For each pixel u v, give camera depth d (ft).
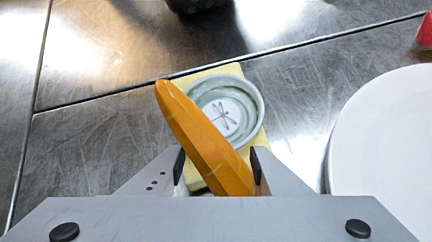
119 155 1.027
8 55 1.366
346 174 0.794
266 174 0.399
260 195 0.478
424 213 0.762
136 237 0.202
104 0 1.522
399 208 0.774
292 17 1.309
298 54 1.190
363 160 0.827
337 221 0.230
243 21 1.328
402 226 0.226
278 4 1.366
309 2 1.351
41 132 1.114
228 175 0.456
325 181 0.831
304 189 0.358
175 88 0.448
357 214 0.240
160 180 0.370
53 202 0.242
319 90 1.086
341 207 0.250
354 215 0.239
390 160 0.845
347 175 0.793
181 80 1.048
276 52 1.234
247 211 0.239
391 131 0.892
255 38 1.262
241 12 1.362
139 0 1.492
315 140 0.982
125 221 0.220
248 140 0.812
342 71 1.122
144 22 1.396
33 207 0.957
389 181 0.814
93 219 0.221
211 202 0.251
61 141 1.083
